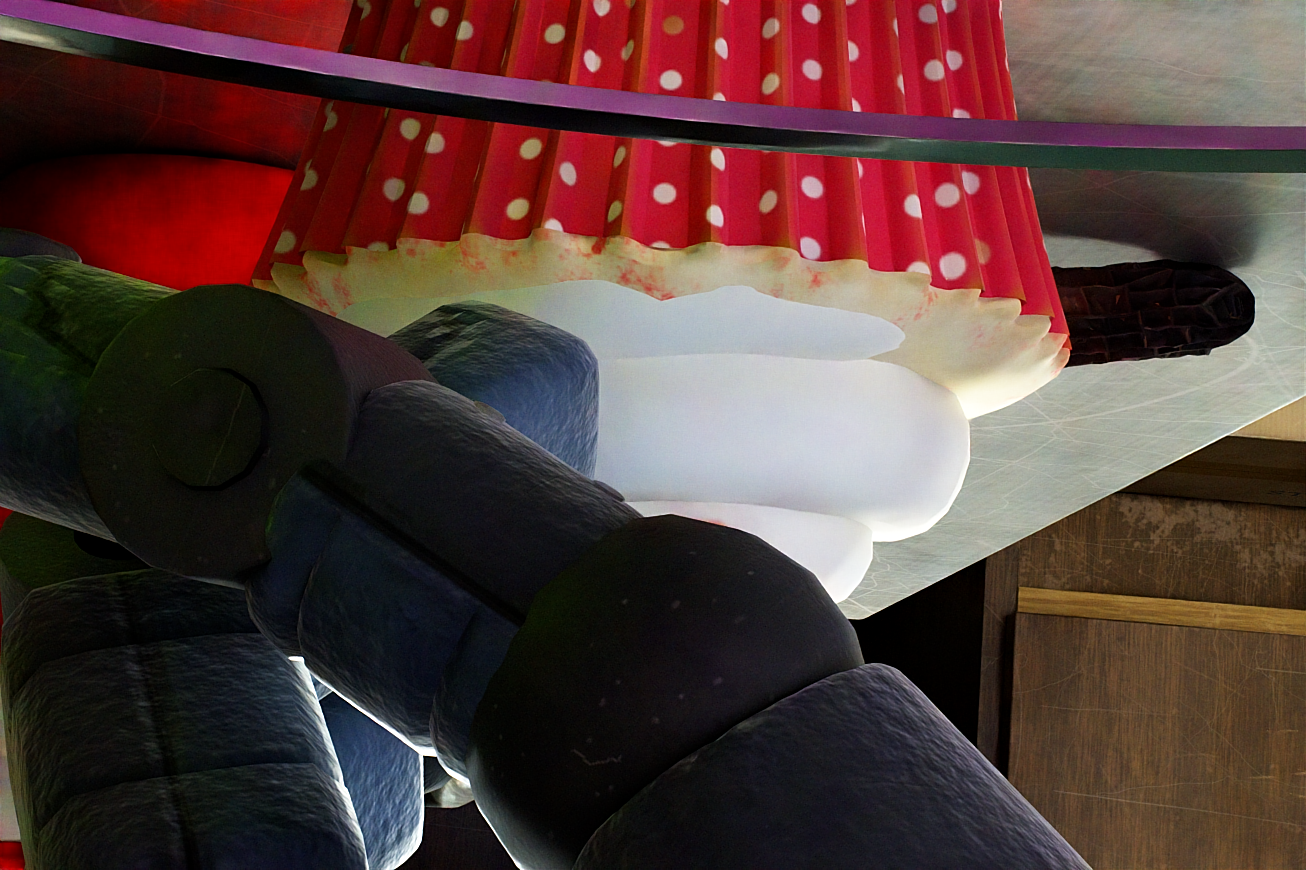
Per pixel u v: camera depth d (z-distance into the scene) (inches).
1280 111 13.50
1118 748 69.14
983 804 7.09
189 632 8.20
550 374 9.57
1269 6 12.17
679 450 10.44
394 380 7.89
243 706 7.90
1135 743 69.21
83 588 8.34
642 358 10.47
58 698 7.95
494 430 7.68
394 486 7.50
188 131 14.95
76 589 8.33
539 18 10.60
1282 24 12.37
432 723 7.50
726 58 10.45
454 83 6.15
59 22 5.99
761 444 10.47
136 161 15.19
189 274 14.71
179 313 7.72
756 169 10.35
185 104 14.50
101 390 7.76
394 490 7.49
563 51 10.52
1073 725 69.09
